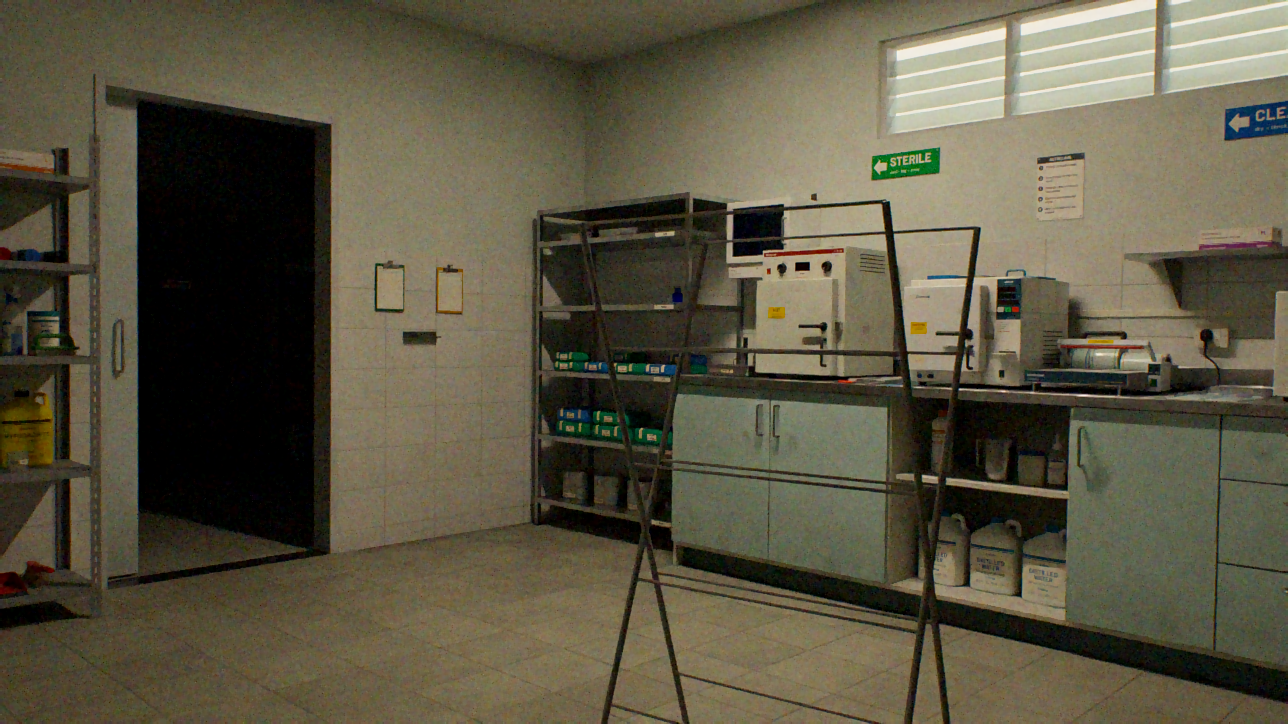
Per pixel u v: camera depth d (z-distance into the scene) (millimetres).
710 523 4531
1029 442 4121
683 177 5448
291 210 7721
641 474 5691
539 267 5622
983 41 5767
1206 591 3120
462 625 3707
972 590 3843
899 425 3940
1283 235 3491
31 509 3942
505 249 5591
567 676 3166
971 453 4298
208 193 7950
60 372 3992
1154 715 2894
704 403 4547
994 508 4229
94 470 3727
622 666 3268
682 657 3367
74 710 2835
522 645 3476
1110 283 3897
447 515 5356
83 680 3078
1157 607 3220
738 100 5176
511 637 3567
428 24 5190
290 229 7736
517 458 5688
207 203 7946
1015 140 4159
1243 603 3049
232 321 7641
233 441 7673
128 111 4315
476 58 5413
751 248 5035
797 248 4702
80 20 4022
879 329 4397
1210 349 3655
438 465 5306
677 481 4669
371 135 4972
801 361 4296
